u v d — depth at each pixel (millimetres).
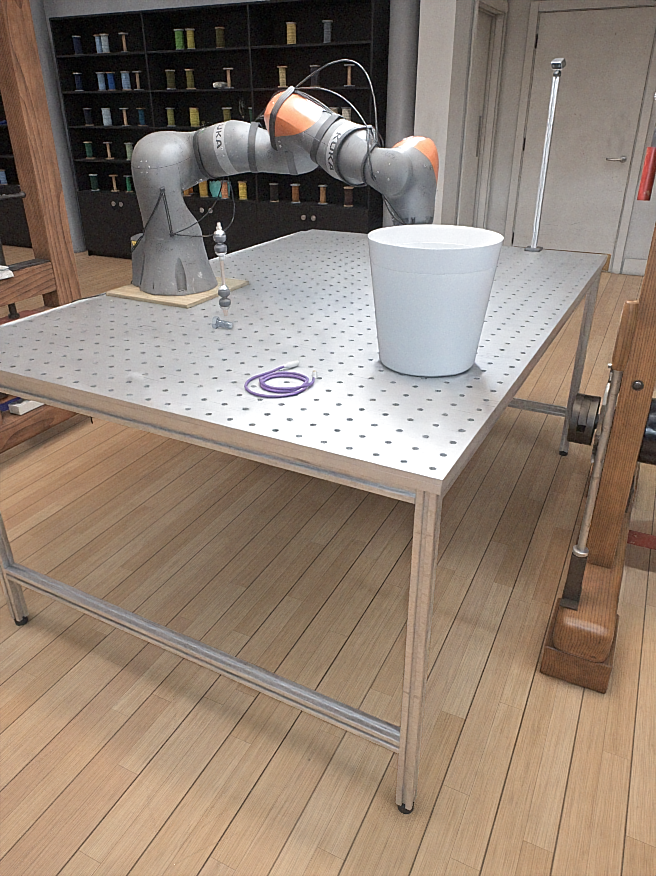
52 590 1780
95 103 6382
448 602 2046
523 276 2217
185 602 2053
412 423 1209
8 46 2413
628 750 1576
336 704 1435
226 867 1340
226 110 5505
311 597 2070
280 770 1534
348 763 1550
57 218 2747
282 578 2154
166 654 1860
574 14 5290
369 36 5035
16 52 2437
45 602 2057
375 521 2443
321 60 5267
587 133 5587
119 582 2141
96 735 1623
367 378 1407
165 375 1430
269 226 5671
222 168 1813
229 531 2392
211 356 1536
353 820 1426
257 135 1780
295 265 2393
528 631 1932
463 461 1131
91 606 1720
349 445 1133
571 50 5397
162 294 1970
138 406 1297
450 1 4388
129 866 1343
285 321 1778
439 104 4679
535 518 2454
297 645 1887
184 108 5980
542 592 2085
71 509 2528
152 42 5577
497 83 5684
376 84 4907
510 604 2036
